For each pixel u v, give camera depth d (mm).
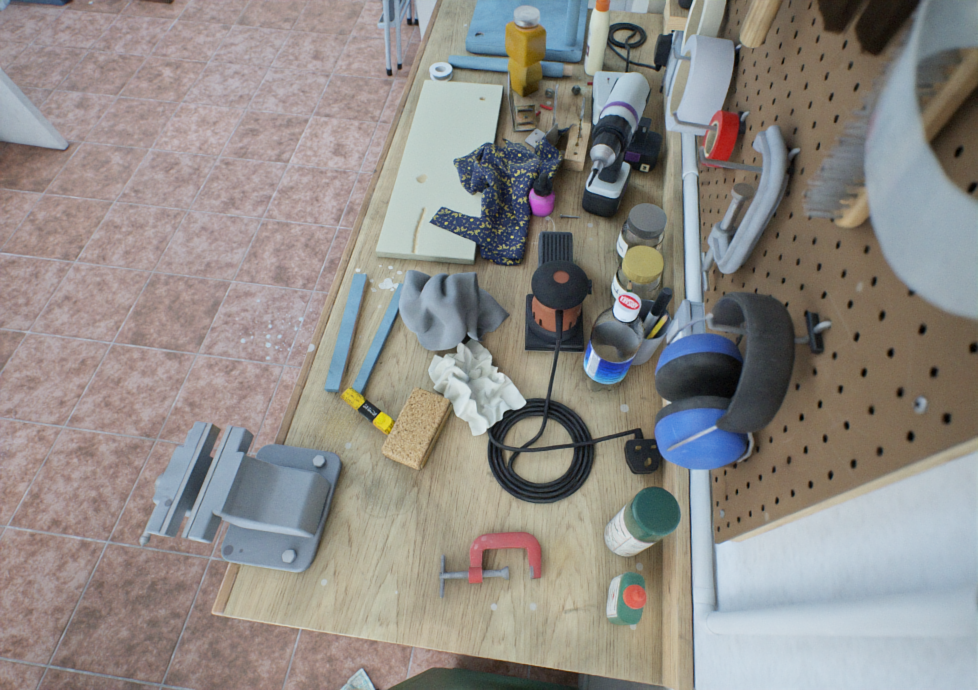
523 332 896
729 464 514
